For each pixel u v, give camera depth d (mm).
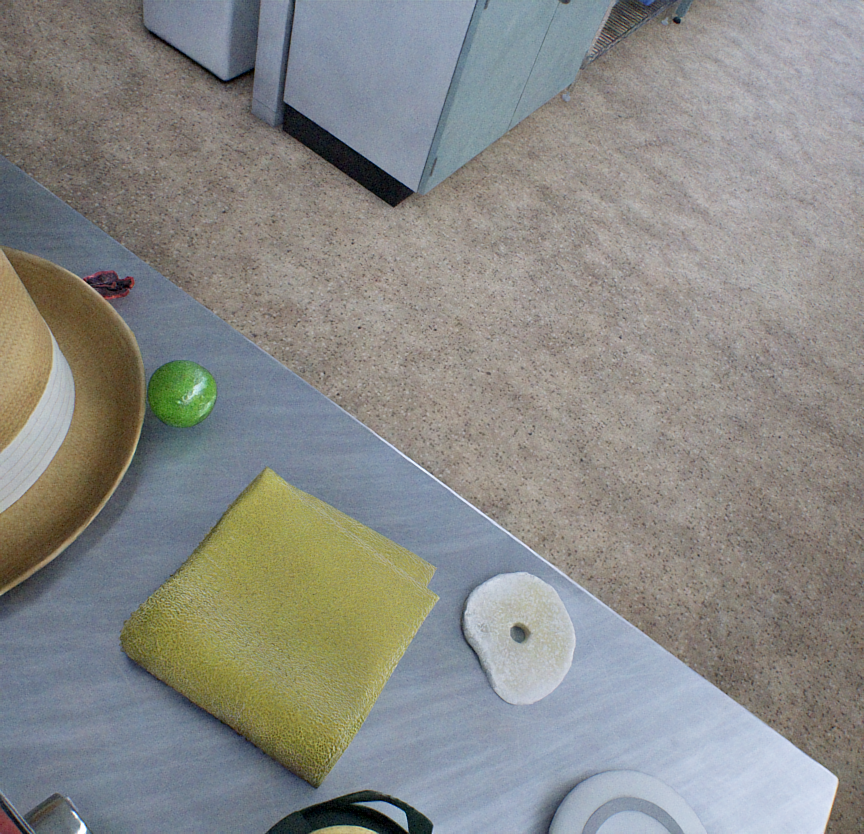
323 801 393
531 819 416
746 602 1621
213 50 2004
